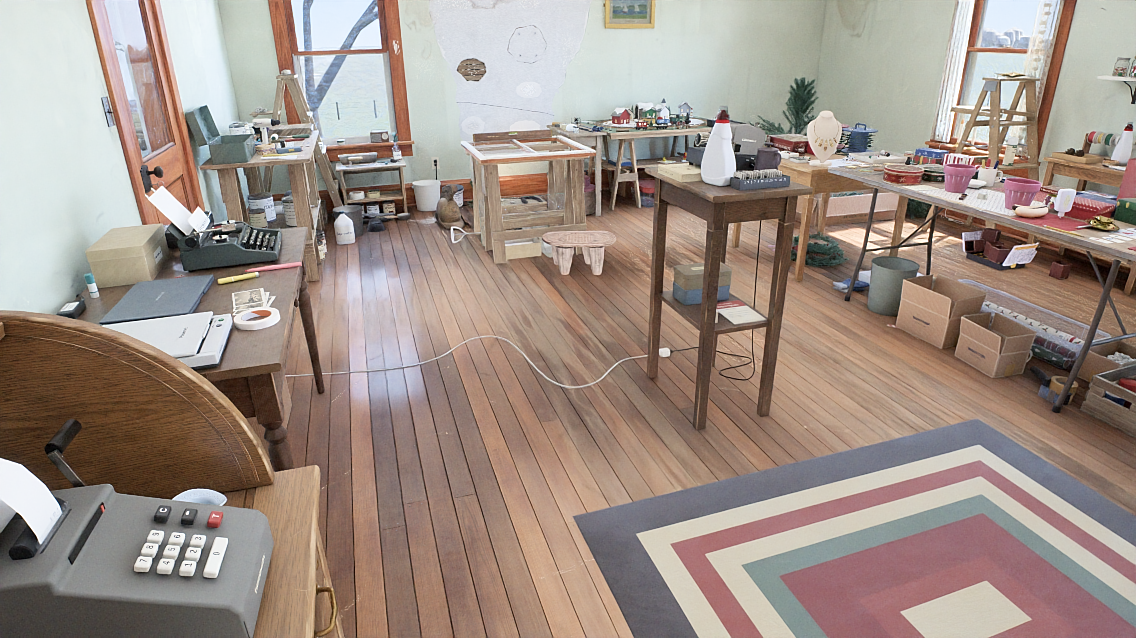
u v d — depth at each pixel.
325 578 1.139
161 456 0.976
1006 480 2.202
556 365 3.056
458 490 2.214
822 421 2.582
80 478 0.818
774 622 1.683
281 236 2.430
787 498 2.145
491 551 1.946
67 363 0.883
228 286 1.984
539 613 1.730
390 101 5.785
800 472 2.273
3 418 0.882
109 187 2.390
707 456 2.378
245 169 4.720
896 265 3.634
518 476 2.283
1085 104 4.297
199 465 1.001
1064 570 1.813
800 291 3.906
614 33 6.036
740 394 2.789
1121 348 2.904
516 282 4.100
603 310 3.665
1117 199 2.762
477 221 5.046
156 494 0.997
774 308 2.426
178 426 0.967
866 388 2.819
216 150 3.659
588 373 2.980
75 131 2.144
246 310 1.799
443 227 5.248
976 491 2.153
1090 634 1.607
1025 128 4.694
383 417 2.648
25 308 1.694
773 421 2.589
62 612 0.679
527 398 2.781
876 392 2.786
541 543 1.976
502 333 3.394
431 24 5.518
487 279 4.157
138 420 0.944
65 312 1.729
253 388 1.545
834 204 5.184
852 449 2.398
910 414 2.618
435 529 2.036
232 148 3.682
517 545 1.968
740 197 2.151
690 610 1.726
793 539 1.967
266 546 0.872
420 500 2.166
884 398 2.739
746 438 2.482
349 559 1.916
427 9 5.462
